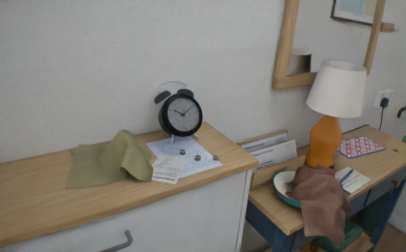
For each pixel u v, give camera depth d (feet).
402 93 5.492
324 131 3.430
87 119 2.341
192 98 2.570
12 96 1.962
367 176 3.557
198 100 2.866
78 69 2.152
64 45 2.031
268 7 2.877
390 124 5.708
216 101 2.996
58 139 2.274
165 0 2.299
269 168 3.186
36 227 1.551
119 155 2.115
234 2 2.646
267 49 3.092
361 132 4.746
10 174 1.957
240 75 3.032
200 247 2.474
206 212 2.330
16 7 1.759
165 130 2.550
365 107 4.797
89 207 1.751
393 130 5.932
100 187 1.932
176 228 2.212
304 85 3.673
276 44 3.134
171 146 2.485
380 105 4.823
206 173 2.159
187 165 2.237
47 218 1.627
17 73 1.924
